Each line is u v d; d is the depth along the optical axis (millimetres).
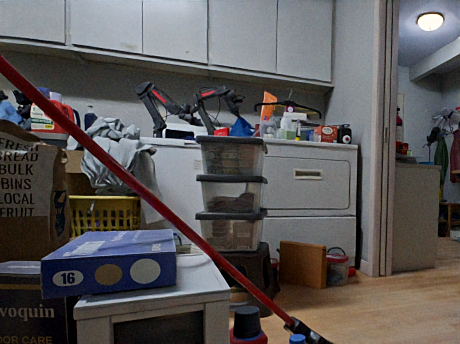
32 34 2144
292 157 2203
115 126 1900
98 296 533
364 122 2388
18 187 1016
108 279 543
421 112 5002
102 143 1801
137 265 563
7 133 1003
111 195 1793
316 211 2291
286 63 2799
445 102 5052
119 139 1937
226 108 2945
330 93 3114
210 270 722
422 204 2492
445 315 1584
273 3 2722
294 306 1661
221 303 579
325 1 2888
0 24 2069
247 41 2666
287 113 2413
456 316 1573
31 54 2391
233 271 853
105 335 495
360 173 2459
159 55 2437
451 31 3717
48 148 1056
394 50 2202
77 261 520
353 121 2583
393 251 2424
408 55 4422
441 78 5099
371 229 2261
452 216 4488
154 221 1930
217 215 1479
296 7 2796
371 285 2066
